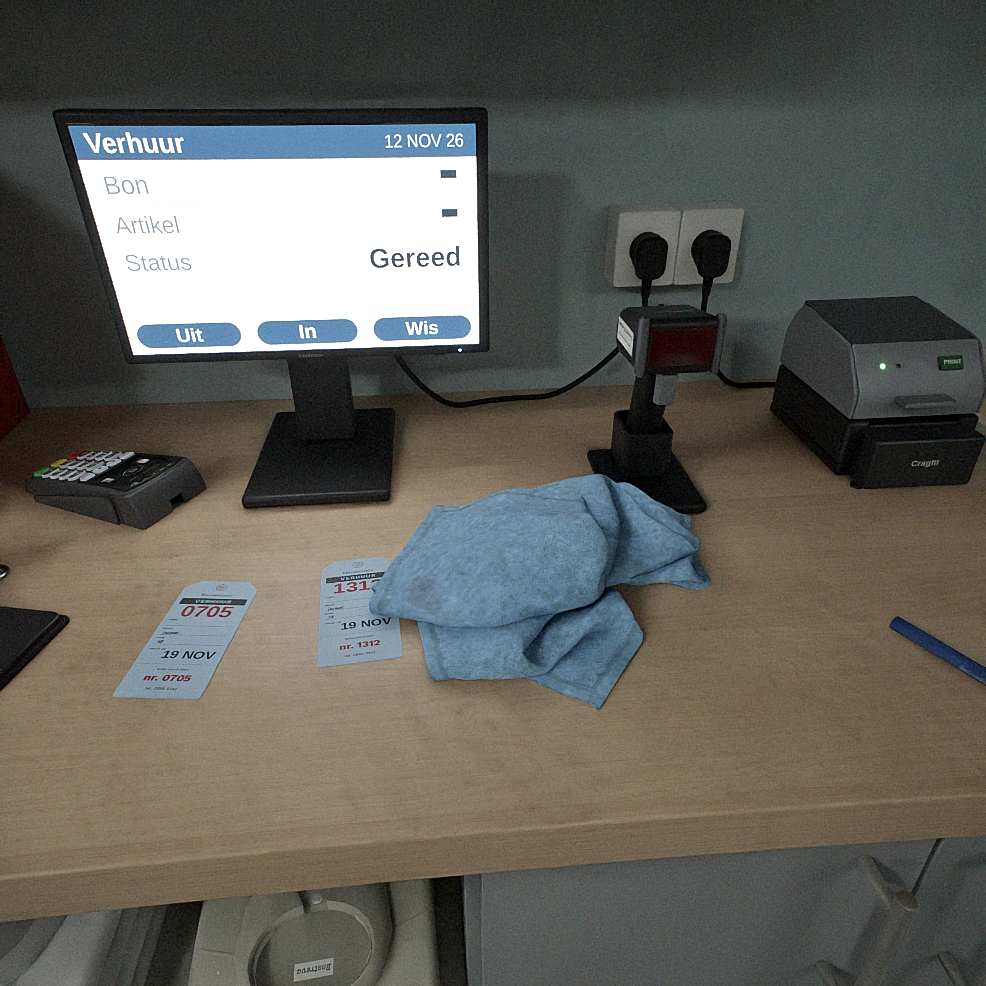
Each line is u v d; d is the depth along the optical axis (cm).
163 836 40.3
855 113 80.7
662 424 71.0
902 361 69.6
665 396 63.1
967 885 50.8
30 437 82.6
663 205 82.4
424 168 62.7
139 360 69.4
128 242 63.9
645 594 57.7
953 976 53.9
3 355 83.5
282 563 61.6
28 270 81.8
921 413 70.6
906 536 64.4
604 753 44.6
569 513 55.6
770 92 78.9
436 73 75.2
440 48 74.2
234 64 73.4
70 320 84.9
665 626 54.5
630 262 82.3
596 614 51.9
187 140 60.2
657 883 47.8
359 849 40.0
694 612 55.8
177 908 79.1
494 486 72.4
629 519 63.0
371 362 90.5
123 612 56.4
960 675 50.1
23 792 42.8
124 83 73.5
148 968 73.1
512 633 50.5
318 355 70.5
